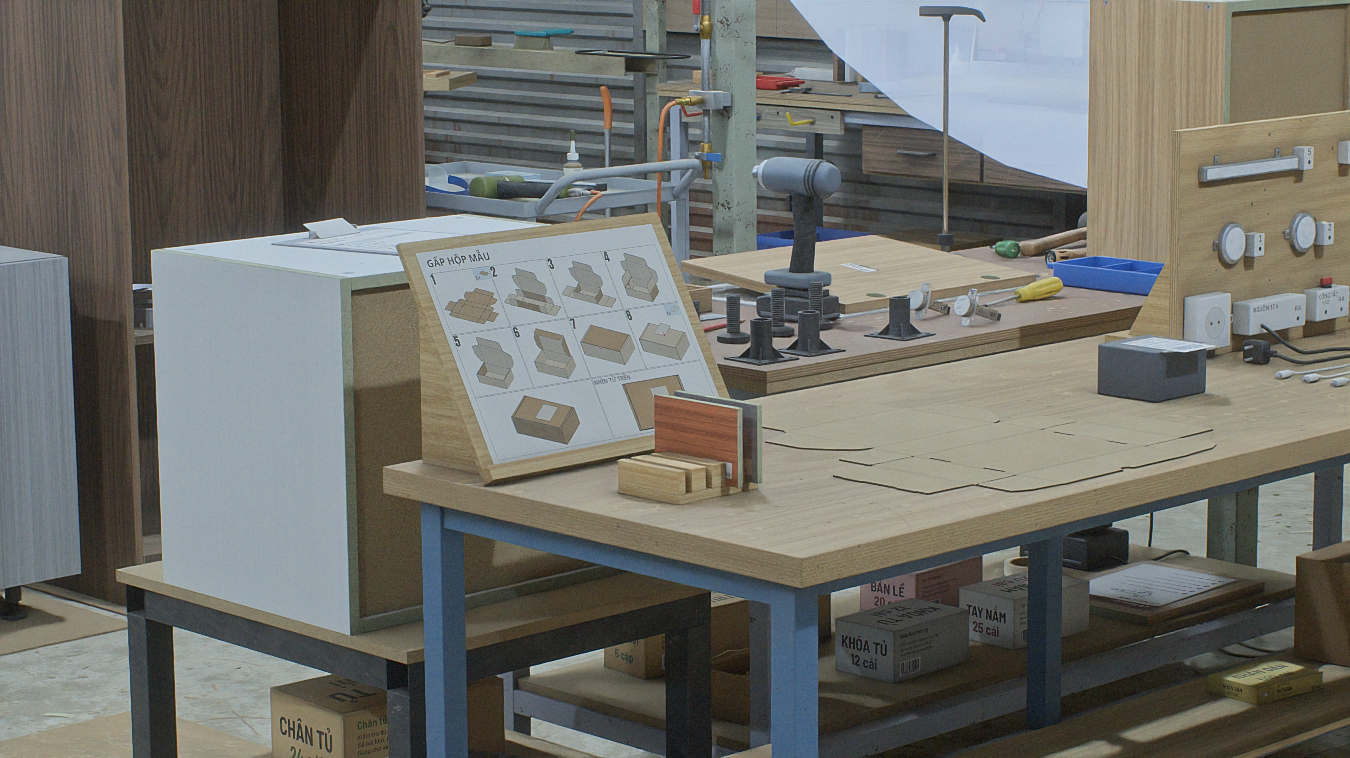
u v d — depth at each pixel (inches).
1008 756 190.06
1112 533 236.78
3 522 247.12
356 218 279.43
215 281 175.35
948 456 161.40
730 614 210.02
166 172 277.59
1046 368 188.56
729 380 186.25
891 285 210.84
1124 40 219.45
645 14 415.79
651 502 151.37
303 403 170.81
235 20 280.88
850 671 206.75
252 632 177.68
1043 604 195.48
